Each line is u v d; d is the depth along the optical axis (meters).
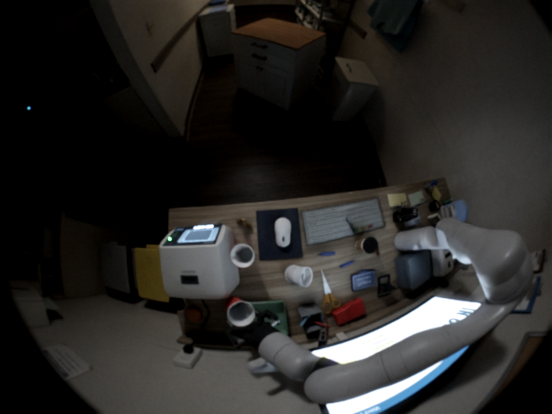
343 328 0.485
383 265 0.629
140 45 0.640
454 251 0.248
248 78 1.703
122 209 1.252
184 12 1.066
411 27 0.706
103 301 0.457
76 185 1.203
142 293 0.610
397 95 1.188
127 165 1.430
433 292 0.510
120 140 1.533
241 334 0.302
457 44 0.467
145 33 0.639
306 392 0.113
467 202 0.662
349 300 0.567
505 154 0.378
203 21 1.439
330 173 1.614
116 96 0.794
